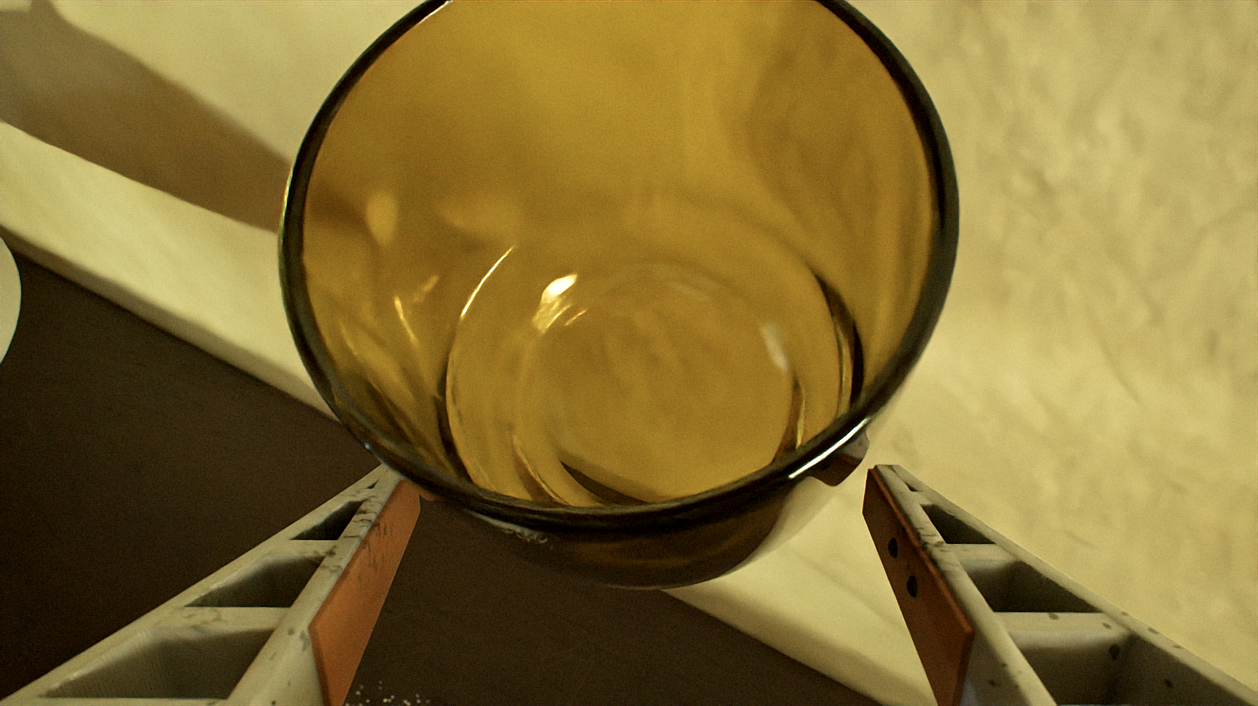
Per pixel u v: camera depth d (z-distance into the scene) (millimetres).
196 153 340
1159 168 151
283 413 445
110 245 463
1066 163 159
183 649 86
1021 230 173
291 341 416
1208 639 220
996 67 155
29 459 423
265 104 290
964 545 100
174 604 88
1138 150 151
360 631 99
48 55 352
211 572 374
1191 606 216
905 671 312
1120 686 86
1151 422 186
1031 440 208
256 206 343
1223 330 164
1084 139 155
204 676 88
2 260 328
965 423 216
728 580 339
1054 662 86
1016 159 164
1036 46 149
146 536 388
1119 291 170
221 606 93
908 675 313
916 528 104
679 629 352
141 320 503
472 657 344
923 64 161
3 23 355
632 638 349
